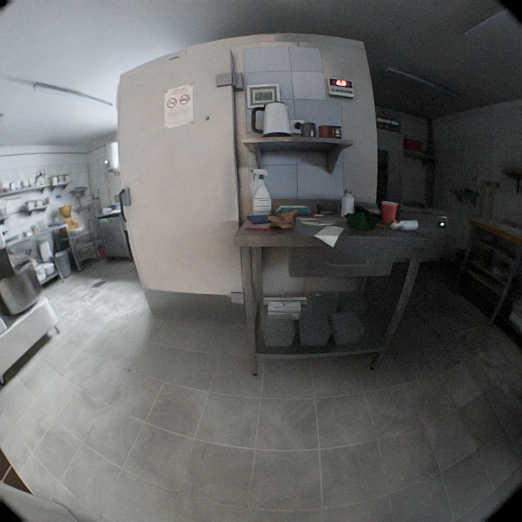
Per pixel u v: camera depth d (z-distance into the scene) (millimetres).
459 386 555
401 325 1225
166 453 511
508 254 733
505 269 806
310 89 856
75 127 1735
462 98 903
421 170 2318
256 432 663
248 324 844
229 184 1074
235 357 1147
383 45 753
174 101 893
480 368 566
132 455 452
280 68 818
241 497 349
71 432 422
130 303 1717
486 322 885
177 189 1113
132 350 1134
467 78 561
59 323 1246
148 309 1638
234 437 636
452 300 1337
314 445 565
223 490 377
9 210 1299
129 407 709
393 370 868
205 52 796
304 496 335
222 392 891
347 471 404
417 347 974
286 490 373
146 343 1221
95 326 1318
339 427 629
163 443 559
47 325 997
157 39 772
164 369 1016
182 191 1115
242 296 1332
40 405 457
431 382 683
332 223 822
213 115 922
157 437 582
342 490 324
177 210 1165
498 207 1031
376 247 623
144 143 1010
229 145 987
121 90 851
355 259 648
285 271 1326
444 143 1765
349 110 878
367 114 867
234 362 1106
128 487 288
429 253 2172
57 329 1120
